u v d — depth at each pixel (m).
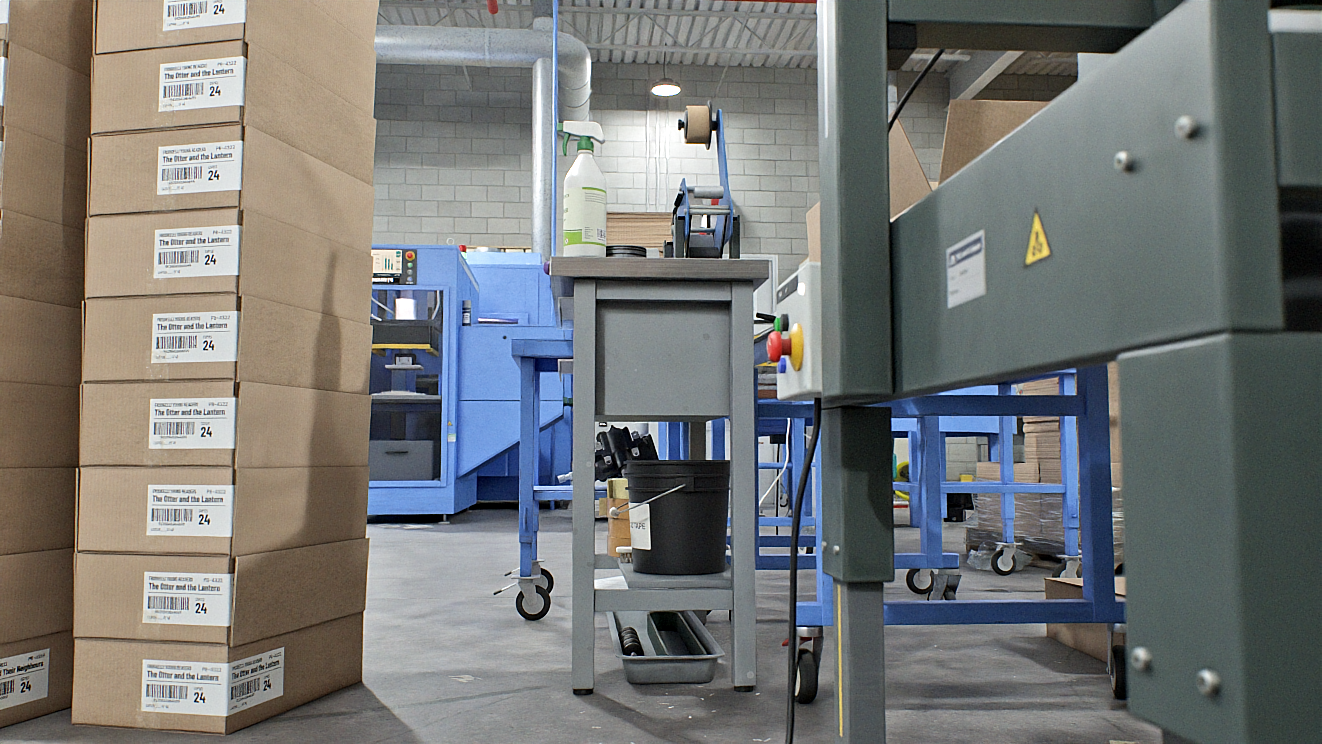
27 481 1.889
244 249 1.850
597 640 2.719
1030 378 4.035
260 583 1.874
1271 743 0.562
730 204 2.204
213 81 1.875
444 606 3.340
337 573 2.125
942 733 1.802
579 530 2.113
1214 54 0.591
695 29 12.676
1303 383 0.579
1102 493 2.045
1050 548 4.675
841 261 1.176
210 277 1.850
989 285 0.908
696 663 2.190
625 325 2.199
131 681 1.836
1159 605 0.642
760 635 2.794
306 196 2.042
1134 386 0.672
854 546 1.400
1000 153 0.886
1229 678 0.573
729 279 2.162
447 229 13.400
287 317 1.968
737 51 12.144
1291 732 0.564
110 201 1.911
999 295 0.886
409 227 13.363
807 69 13.927
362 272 2.241
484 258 10.099
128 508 1.860
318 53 2.093
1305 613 0.569
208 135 1.874
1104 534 2.040
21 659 1.881
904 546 5.568
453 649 2.593
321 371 2.085
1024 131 0.839
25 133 1.899
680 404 2.195
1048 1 1.223
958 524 7.379
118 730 1.826
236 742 1.748
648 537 2.267
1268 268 0.582
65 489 1.974
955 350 0.988
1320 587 0.571
